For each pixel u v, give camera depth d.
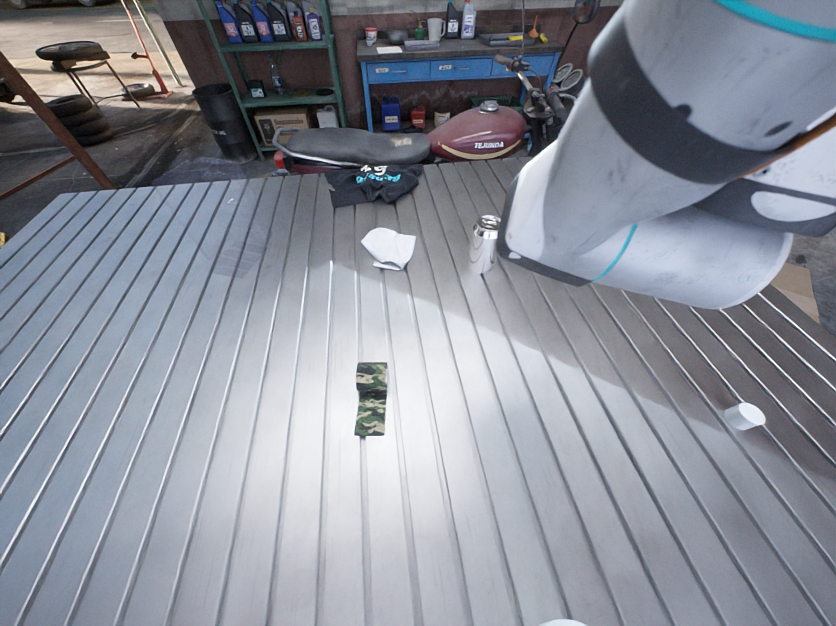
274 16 2.326
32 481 0.448
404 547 0.395
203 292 0.694
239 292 0.683
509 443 0.486
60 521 0.417
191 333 0.613
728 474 0.444
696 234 0.234
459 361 0.567
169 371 0.562
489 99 3.041
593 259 0.259
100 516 0.420
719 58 0.113
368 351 0.582
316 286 0.692
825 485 0.434
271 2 2.350
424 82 2.982
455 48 2.416
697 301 0.267
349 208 0.889
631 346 0.591
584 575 0.376
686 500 0.425
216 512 0.422
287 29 2.477
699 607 0.357
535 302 0.655
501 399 0.519
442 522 0.412
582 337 0.597
